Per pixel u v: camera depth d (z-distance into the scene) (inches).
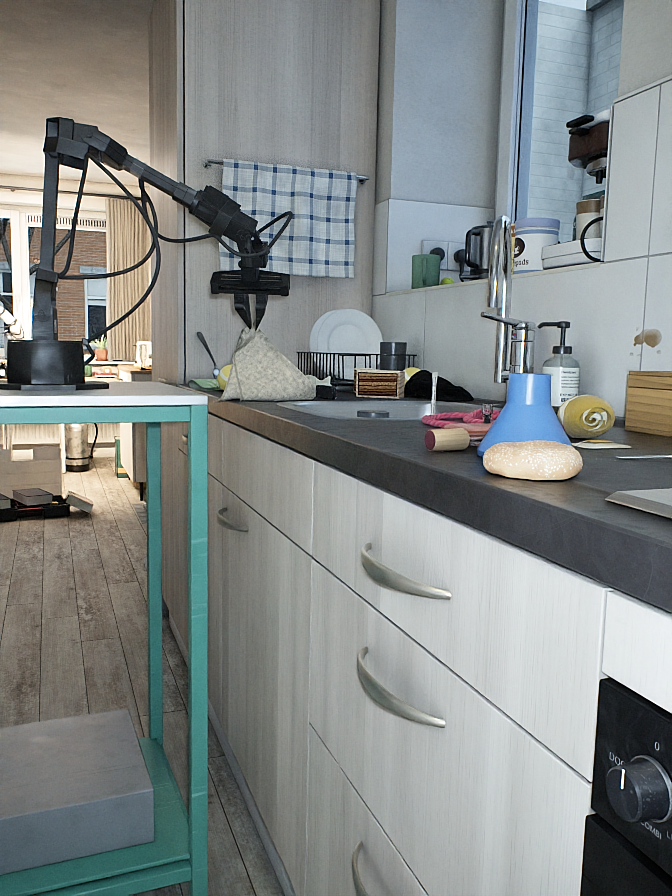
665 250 48.28
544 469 25.46
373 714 34.82
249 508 55.83
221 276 58.88
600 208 58.21
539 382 30.45
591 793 20.77
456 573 27.31
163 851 53.27
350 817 37.89
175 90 82.23
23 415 44.94
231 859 61.59
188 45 81.41
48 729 61.68
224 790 71.15
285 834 48.98
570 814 21.53
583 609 20.78
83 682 93.15
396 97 85.90
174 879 52.31
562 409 38.88
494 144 90.77
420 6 85.50
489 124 90.22
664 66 48.40
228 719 64.54
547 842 22.58
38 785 53.86
